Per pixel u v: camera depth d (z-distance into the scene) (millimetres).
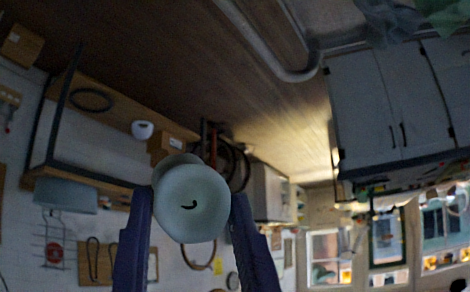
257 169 4051
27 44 1173
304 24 447
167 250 2579
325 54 1639
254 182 4013
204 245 3135
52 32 1267
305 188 6257
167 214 137
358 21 424
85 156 1955
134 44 1535
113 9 1218
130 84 1975
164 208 137
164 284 2409
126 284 94
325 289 5378
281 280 5015
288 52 1684
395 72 1316
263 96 2242
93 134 2062
